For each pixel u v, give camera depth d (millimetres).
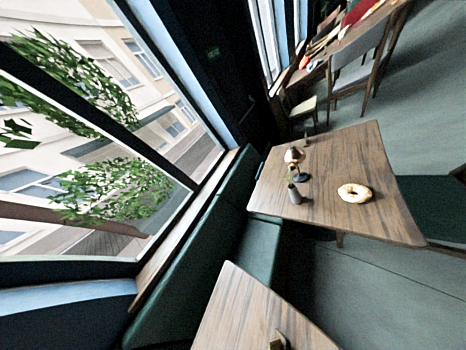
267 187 779
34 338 473
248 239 914
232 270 553
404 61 2084
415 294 767
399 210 421
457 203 595
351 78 1695
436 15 2413
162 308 599
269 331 394
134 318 584
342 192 501
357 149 629
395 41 1651
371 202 461
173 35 771
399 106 1584
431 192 639
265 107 1841
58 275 568
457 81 1476
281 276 853
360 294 819
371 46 1379
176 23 792
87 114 609
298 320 377
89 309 526
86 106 611
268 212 648
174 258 683
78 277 595
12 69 536
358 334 763
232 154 1161
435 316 727
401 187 688
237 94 1526
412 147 1220
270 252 775
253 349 395
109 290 581
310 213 532
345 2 4541
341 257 935
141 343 559
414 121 1378
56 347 499
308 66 2003
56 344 498
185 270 666
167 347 613
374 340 742
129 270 693
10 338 454
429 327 719
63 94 582
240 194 1022
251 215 1051
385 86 1933
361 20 1960
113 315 568
